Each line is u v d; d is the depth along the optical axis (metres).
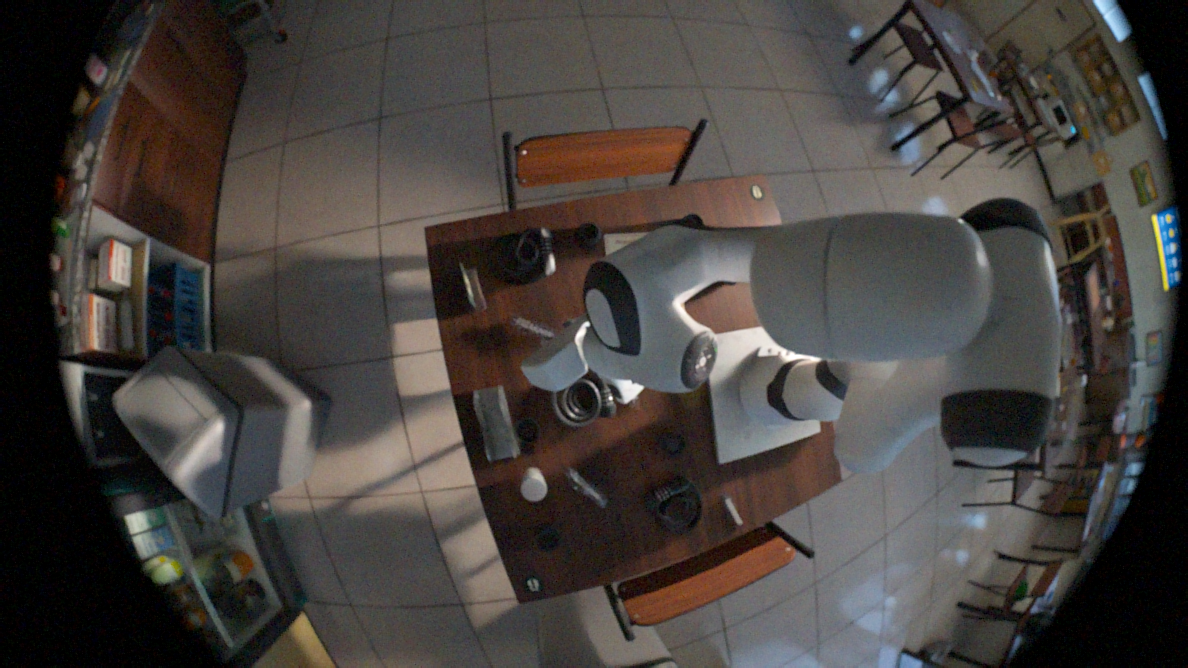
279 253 1.329
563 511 0.690
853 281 0.228
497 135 1.659
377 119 1.561
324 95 1.530
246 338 1.207
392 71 1.632
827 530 1.515
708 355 0.445
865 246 0.228
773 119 2.011
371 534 1.148
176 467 0.419
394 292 1.415
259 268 1.290
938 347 0.199
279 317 1.271
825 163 2.020
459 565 1.196
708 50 2.046
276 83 1.483
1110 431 2.054
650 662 0.722
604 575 0.666
